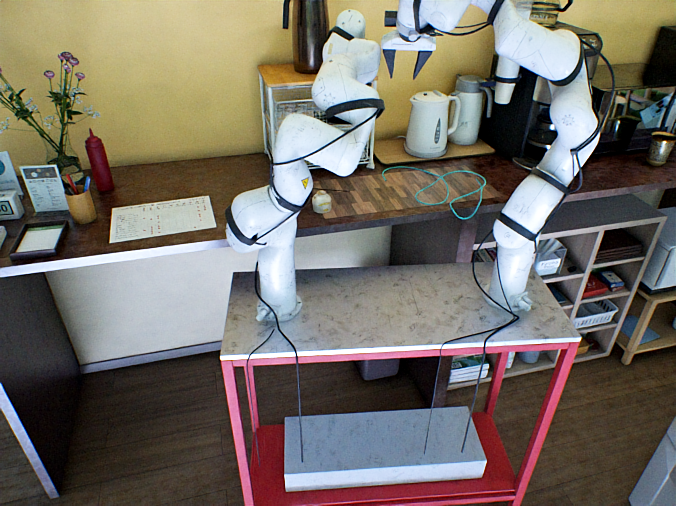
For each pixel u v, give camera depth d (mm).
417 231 2053
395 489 1746
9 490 1884
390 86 2007
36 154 1799
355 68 1141
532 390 2307
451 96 1918
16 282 1756
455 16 1074
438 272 1576
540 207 1173
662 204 2713
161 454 2016
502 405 2235
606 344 2463
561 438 2098
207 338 2450
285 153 1013
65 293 2122
